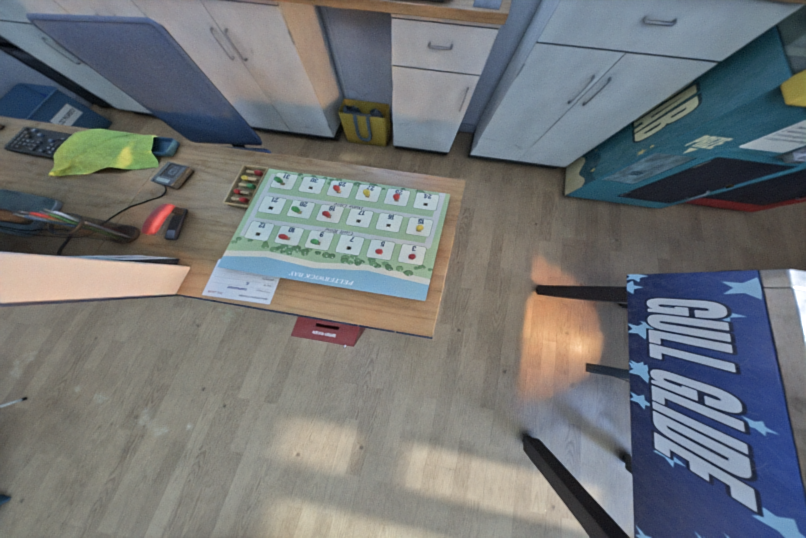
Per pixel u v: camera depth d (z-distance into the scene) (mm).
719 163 884
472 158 1440
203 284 469
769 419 396
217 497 934
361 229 478
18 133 585
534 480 952
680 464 486
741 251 1256
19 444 987
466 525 909
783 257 1246
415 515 918
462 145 1470
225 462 969
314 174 549
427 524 909
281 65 944
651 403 564
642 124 946
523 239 1276
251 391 1049
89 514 917
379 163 1427
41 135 558
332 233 475
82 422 1011
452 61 815
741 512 398
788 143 748
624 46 692
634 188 1141
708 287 520
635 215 1321
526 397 1043
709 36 637
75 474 956
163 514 917
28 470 959
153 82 633
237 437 995
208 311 1156
